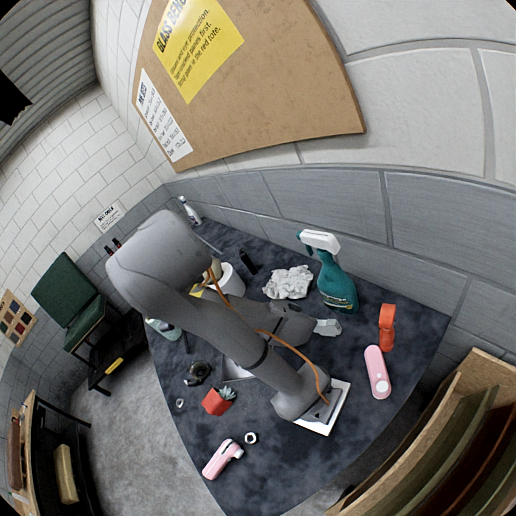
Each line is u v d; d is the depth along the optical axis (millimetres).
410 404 811
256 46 276
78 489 562
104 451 1162
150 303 141
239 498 274
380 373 373
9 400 805
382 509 266
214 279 263
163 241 144
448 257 323
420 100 189
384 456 662
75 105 1329
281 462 330
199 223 1623
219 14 236
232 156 707
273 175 618
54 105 1120
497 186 167
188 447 422
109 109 1603
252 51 291
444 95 155
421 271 411
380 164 330
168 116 786
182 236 149
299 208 641
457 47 85
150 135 1292
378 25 136
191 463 993
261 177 676
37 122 1083
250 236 1124
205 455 392
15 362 1322
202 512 649
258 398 483
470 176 201
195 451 407
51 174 1448
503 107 91
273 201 732
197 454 399
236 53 316
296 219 699
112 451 1158
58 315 1647
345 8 139
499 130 117
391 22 120
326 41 197
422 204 310
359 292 591
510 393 222
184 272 154
